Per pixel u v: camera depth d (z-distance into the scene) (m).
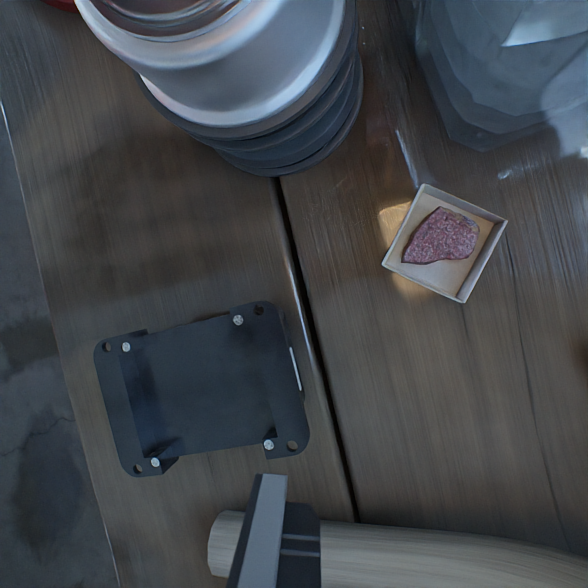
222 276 0.234
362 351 0.218
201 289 0.237
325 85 0.145
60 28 0.247
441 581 0.176
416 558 0.183
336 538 0.199
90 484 1.182
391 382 0.216
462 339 0.206
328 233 0.218
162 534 0.255
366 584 0.187
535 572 0.170
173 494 0.251
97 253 0.252
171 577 0.256
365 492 0.223
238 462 0.239
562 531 0.201
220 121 0.150
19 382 1.217
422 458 0.215
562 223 0.191
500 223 0.185
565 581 0.167
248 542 0.065
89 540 1.198
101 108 0.245
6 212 1.186
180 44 0.110
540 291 0.196
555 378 0.197
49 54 0.250
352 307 0.218
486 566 0.174
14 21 0.254
